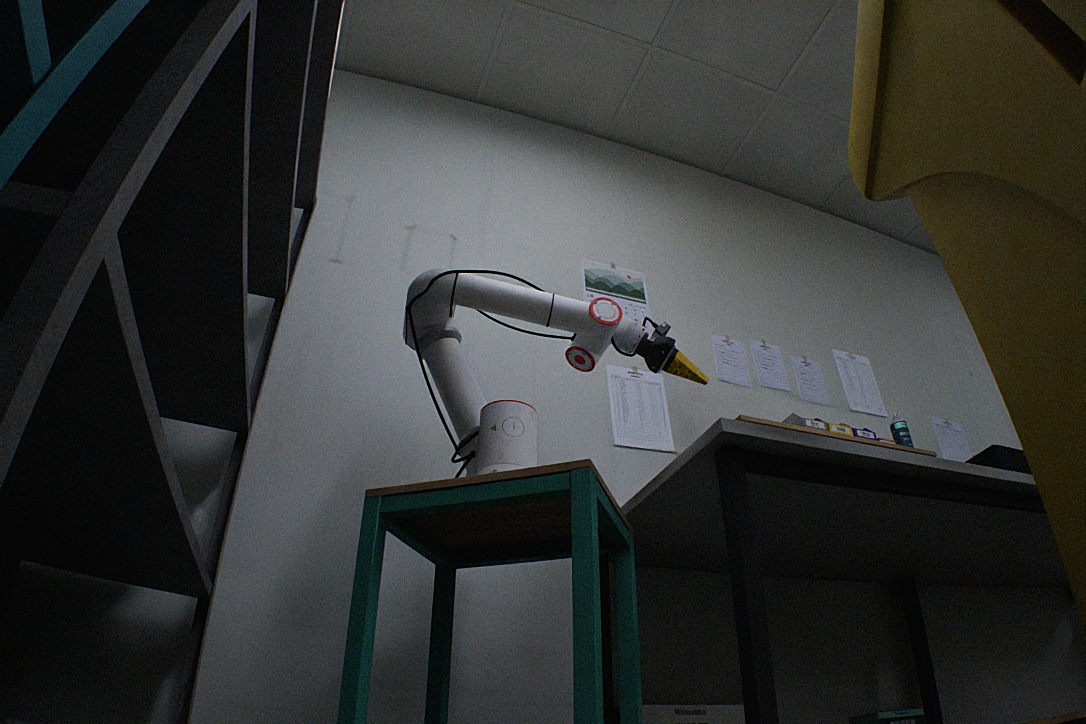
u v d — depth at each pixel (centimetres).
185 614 140.5
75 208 46.9
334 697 141.2
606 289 241.6
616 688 162.1
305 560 157.1
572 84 274.1
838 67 258.6
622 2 242.5
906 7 87.3
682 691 166.5
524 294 152.9
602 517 115.5
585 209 263.6
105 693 124.8
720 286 263.6
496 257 233.6
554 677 159.4
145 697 127.4
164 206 102.0
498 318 218.6
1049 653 211.5
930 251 344.1
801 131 287.1
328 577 156.6
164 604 140.0
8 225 46.9
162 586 132.9
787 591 193.7
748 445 125.5
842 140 289.3
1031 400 74.2
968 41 71.5
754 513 153.0
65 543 114.2
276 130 141.6
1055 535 69.5
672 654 171.8
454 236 233.2
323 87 174.3
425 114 267.6
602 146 292.9
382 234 223.5
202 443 164.6
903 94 96.8
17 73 38.9
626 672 113.4
